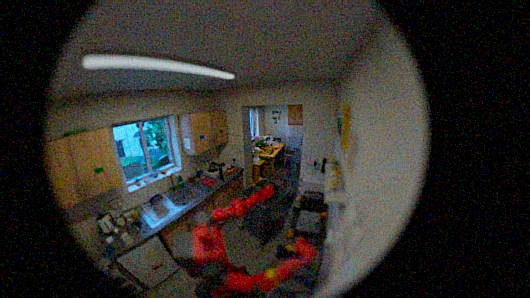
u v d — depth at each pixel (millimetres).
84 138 728
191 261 528
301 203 1295
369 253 185
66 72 331
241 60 905
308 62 912
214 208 1873
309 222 982
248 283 386
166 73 1000
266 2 298
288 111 4294
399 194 167
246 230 1985
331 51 631
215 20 396
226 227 2077
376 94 367
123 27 286
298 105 4071
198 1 277
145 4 226
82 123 853
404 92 176
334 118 1519
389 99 267
